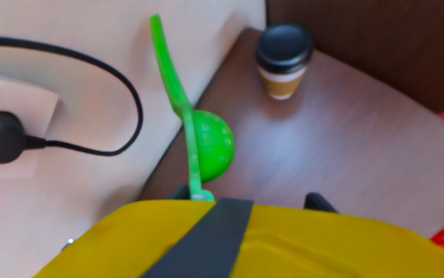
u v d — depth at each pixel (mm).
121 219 58
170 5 127
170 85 116
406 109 78
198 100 288
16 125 115
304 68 113
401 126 87
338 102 131
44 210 289
